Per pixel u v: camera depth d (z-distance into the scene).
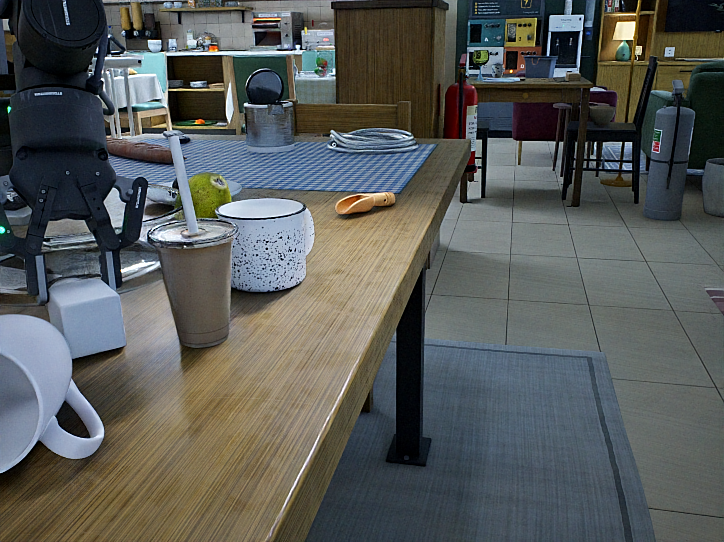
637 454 1.702
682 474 1.622
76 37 0.514
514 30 6.997
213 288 0.535
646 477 1.613
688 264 3.109
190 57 7.856
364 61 2.844
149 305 0.645
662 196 3.814
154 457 0.408
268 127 1.494
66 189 0.566
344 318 0.608
